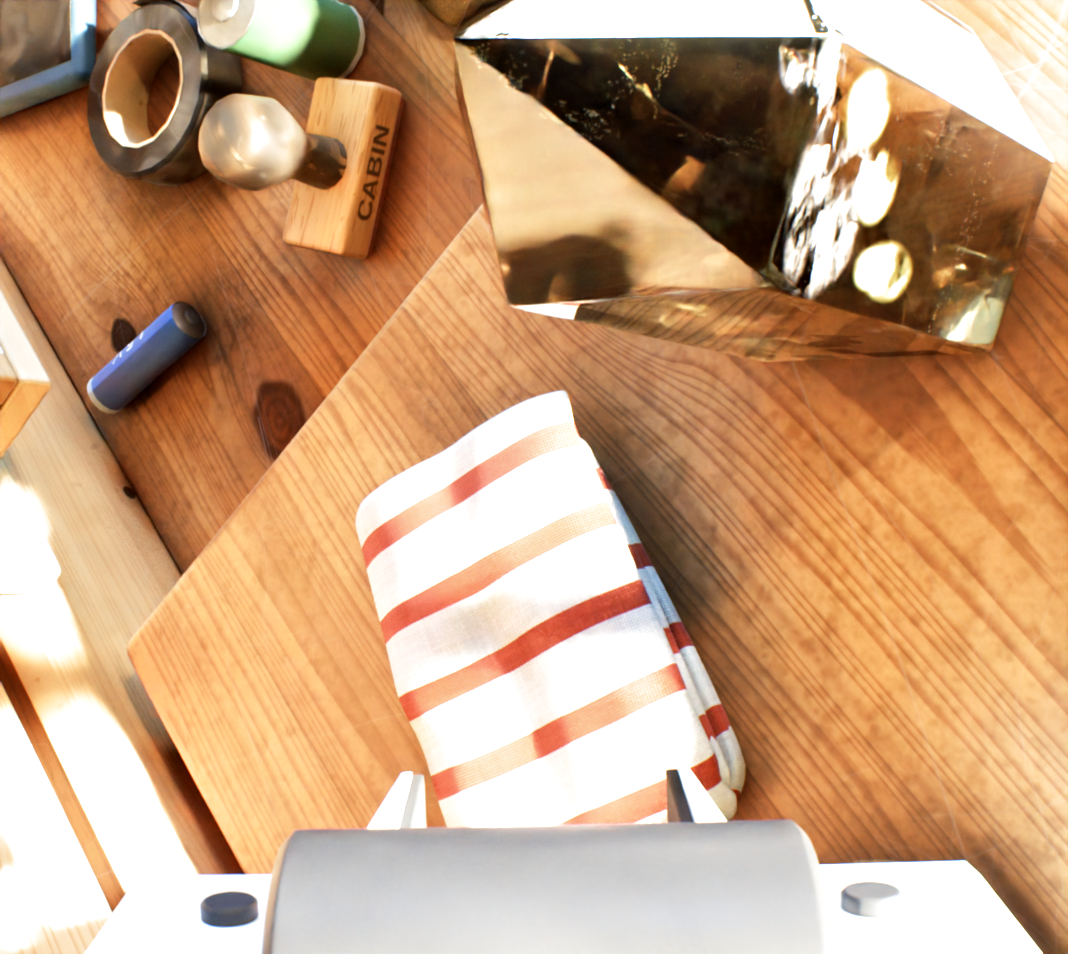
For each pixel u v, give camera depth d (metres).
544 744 0.356
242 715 0.440
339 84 0.500
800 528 0.339
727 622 0.348
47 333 0.609
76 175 0.607
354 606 0.418
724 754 0.339
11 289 0.623
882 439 0.329
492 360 0.397
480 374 0.399
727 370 0.354
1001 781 0.306
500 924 0.133
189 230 0.562
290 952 0.134
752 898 0.132
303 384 0.520
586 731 0.347
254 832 0.433
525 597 0.359
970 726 0.311
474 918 0.134
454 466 0.379
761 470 0.347
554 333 0.386
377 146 0.495
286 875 0.140
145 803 0.459
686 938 0.130
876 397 0.331
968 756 0.311
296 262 0.527
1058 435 0.306
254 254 0.540
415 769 0.400
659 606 0.348
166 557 0.553
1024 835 0.302
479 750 0.366
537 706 0.358
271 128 0.465
